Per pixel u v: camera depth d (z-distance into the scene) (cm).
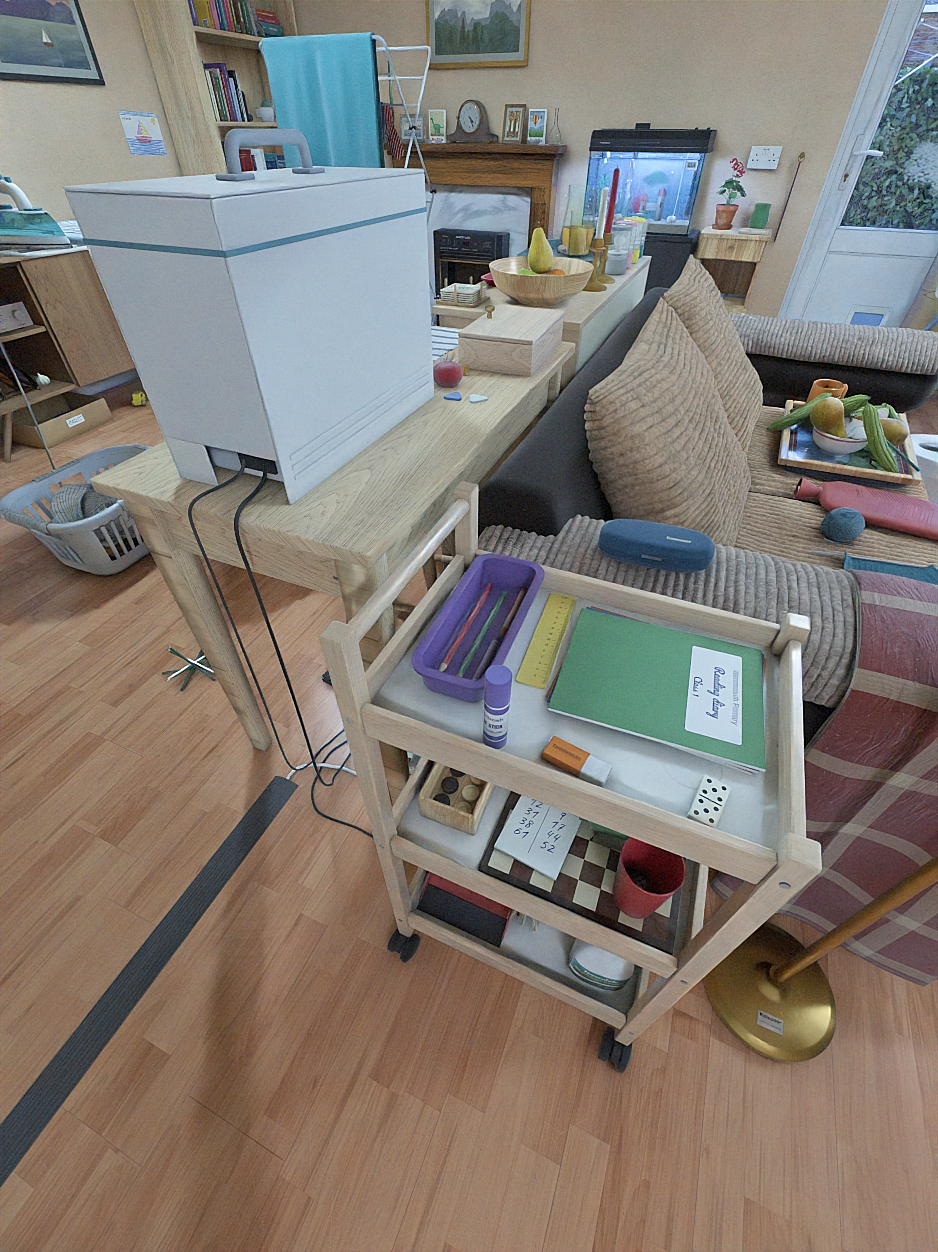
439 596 65.0
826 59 255.1
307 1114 84.0
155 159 305.5
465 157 325.6
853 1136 82.4
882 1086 86.7
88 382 263.0
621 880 61.7
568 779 45.6
